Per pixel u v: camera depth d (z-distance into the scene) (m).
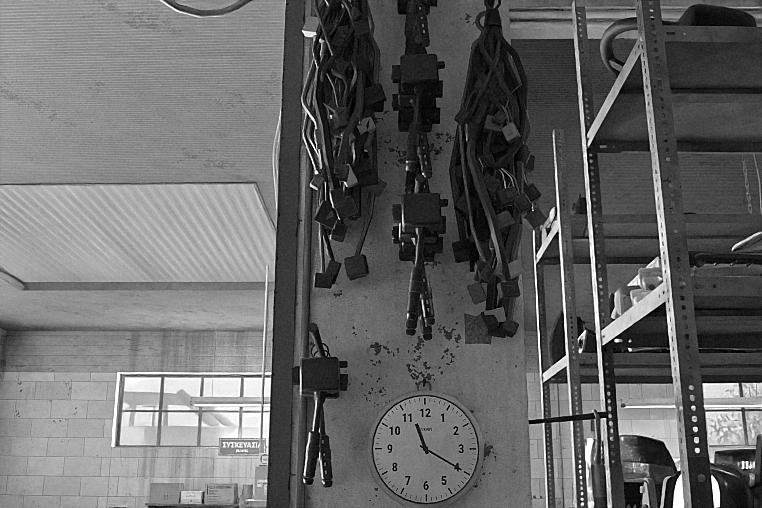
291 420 1.561
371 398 1.576
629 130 2.210
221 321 8.426
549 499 3.496
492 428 1.553
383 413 1.530
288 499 1.520
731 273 1.683
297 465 1.530
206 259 6.681
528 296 7.452
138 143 4.433
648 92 1.679
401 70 1.522
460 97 1.748
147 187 5.238
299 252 1.661
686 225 3.328
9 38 3.448
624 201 5.214
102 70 3.703
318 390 1.461
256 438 8.552
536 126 4.225
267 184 4.971
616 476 2.028
